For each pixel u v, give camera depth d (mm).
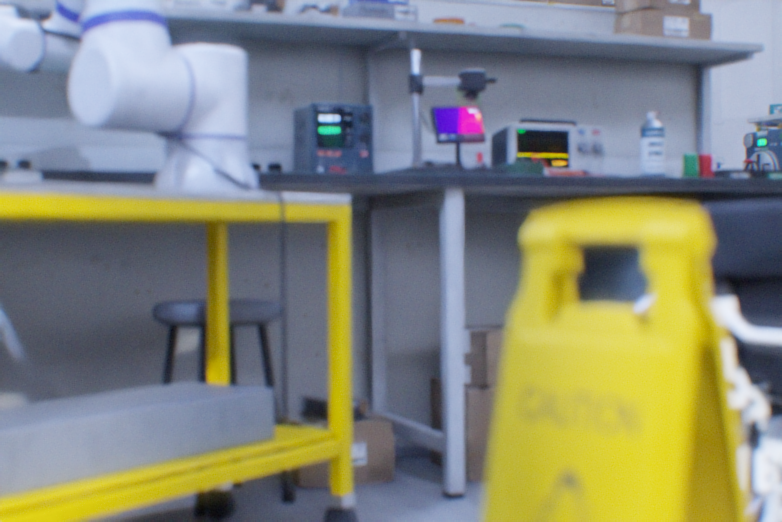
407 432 3121
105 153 3099
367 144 3123
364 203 3338
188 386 2433
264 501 2863
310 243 3348
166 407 2143
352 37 3249
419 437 3045
